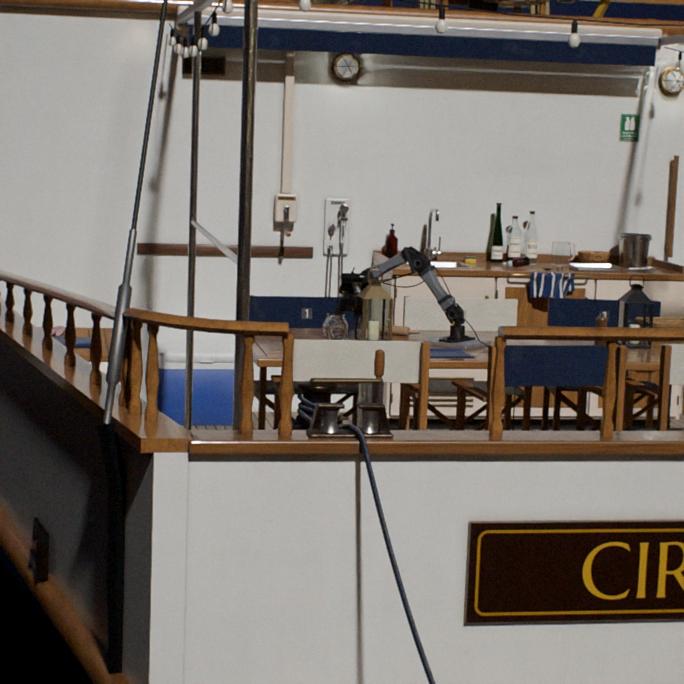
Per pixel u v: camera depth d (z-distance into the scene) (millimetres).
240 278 5505
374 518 4526
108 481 4677
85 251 8888
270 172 9002
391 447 4467
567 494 4615
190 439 4387
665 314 8916
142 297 8978
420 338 7018
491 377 6017
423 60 9059
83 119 8785
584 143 9289
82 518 5238
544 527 4595
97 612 5059
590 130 9284
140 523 4537
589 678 4708
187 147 8903
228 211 8992
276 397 6345
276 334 4422
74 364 5572
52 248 8855
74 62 8734
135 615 4608
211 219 8982
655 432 4735
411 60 9048
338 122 9027
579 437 4615
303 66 8949
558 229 9335
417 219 9184
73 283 8902
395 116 9077
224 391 8710
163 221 8938
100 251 8902
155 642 4462
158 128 8861
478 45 8904
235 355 5550
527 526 4586
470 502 4568
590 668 4704
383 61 9021
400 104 9073
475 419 8887
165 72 8824
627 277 8837
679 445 4613
